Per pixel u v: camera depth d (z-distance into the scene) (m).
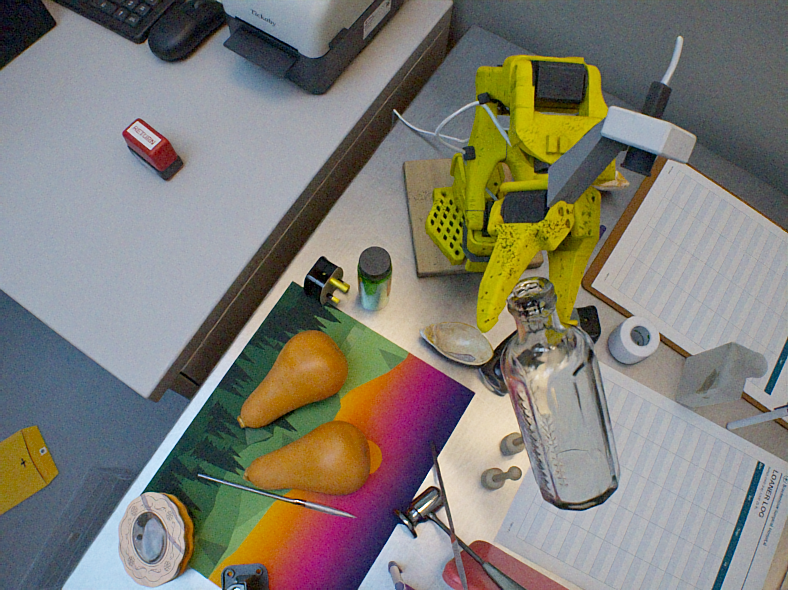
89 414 1.446
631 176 0.701
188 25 0.688
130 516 0.525
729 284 0.654
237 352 0.616
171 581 0.540
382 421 0.597
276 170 0.665
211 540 0.554
